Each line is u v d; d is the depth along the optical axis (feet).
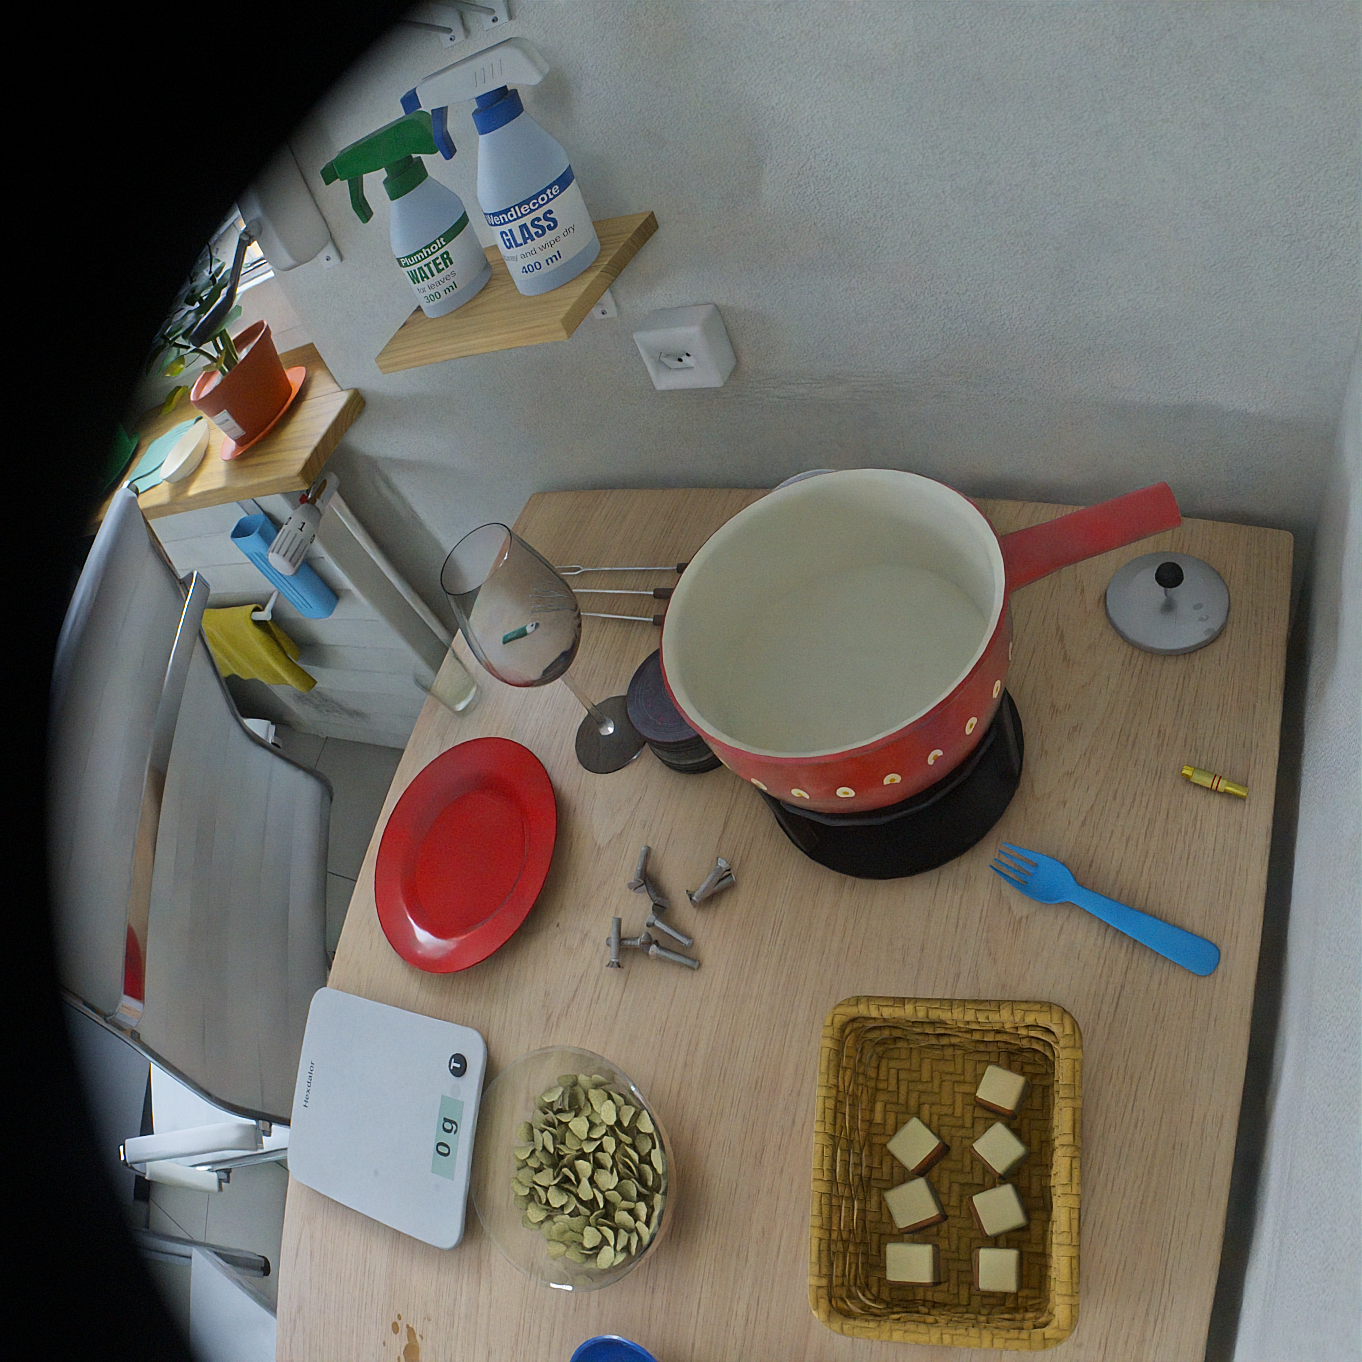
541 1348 1.638
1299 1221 1.349
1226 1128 1.895
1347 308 1.891
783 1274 1.756
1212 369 2.127
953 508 1.770
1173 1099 1.921
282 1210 3.787
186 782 2.042
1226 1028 1.981
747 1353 1.678
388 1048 1.855
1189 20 1.299
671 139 1.566
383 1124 1.774
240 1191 3.788
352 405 2.228
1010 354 2.161
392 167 1.255
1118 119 1.532
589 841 2.154
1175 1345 1.710
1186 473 2.469
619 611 2.442
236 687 4.732
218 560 2.781
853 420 2.418
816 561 1.960
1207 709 2.290
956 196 1.741
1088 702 2.298
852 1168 1.783
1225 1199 1.835
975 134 1.589
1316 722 2.094
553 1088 1.815
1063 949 2.053
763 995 2.005
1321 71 1.361
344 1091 1.798
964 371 2.227
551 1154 1.772
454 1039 1.876
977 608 1.951
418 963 1.946
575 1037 1.952
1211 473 2.455
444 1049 1.864
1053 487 2.590
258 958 2.429
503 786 2.184
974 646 1.912
